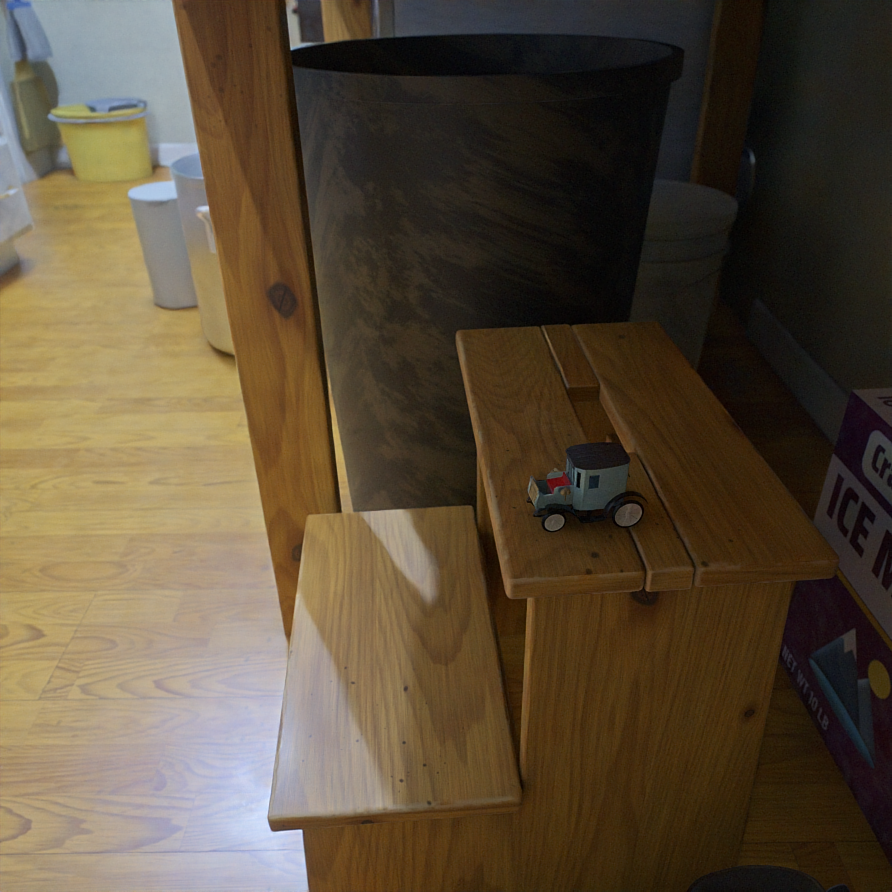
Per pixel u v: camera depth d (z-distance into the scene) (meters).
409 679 0.690
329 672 0.698
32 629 1.056
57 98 3.324
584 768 0.608
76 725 0.922
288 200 0.733
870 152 1.301
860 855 0.774
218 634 1.043
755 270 1.798
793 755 0.871
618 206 0.861
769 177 1.711
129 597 1.107
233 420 1.529
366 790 0.598
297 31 6.330
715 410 0.642
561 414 0.641
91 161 3.176
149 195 1.904
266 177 0.722
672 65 0.818
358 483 1.119
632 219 0.897
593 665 0.547
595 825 0.649
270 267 0.767
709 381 1.635
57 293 2.138
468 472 0.997
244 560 1.171
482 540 0.891
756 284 1.794
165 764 0.875
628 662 0.548
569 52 1.087
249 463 1.397
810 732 0.897
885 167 1.257
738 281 1.905
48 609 1.089
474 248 0.824
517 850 0.660
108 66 3.260
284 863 0.777
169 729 0.915
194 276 1.723
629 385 0.682
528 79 0.725
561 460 0.582
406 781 0.604
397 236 0.835
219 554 1.184
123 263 2.344
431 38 1.115
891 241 1.244
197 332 1.897
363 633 0.738
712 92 1.522
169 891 0.755
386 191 0.810
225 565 1.162
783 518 0.518
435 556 0.831
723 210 1.387
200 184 1.551
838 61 1.402
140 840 0.800
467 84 0.724
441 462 0.994
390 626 0.745
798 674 0.937
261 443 0.875
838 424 1.400
